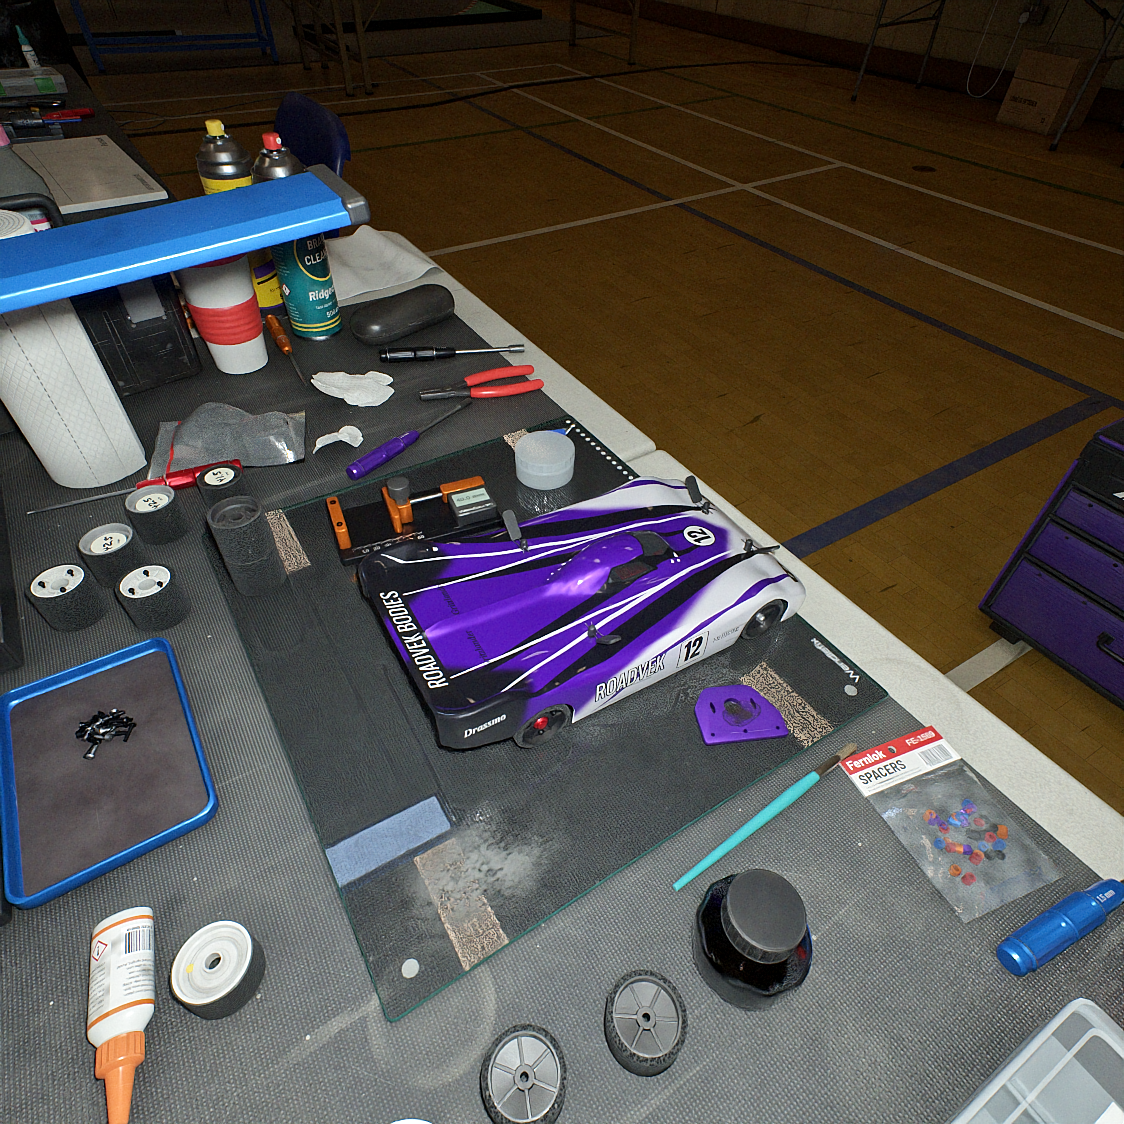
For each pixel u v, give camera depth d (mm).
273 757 498
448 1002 394
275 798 476
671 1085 370
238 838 457
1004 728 531
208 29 6457
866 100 5082
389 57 5909
